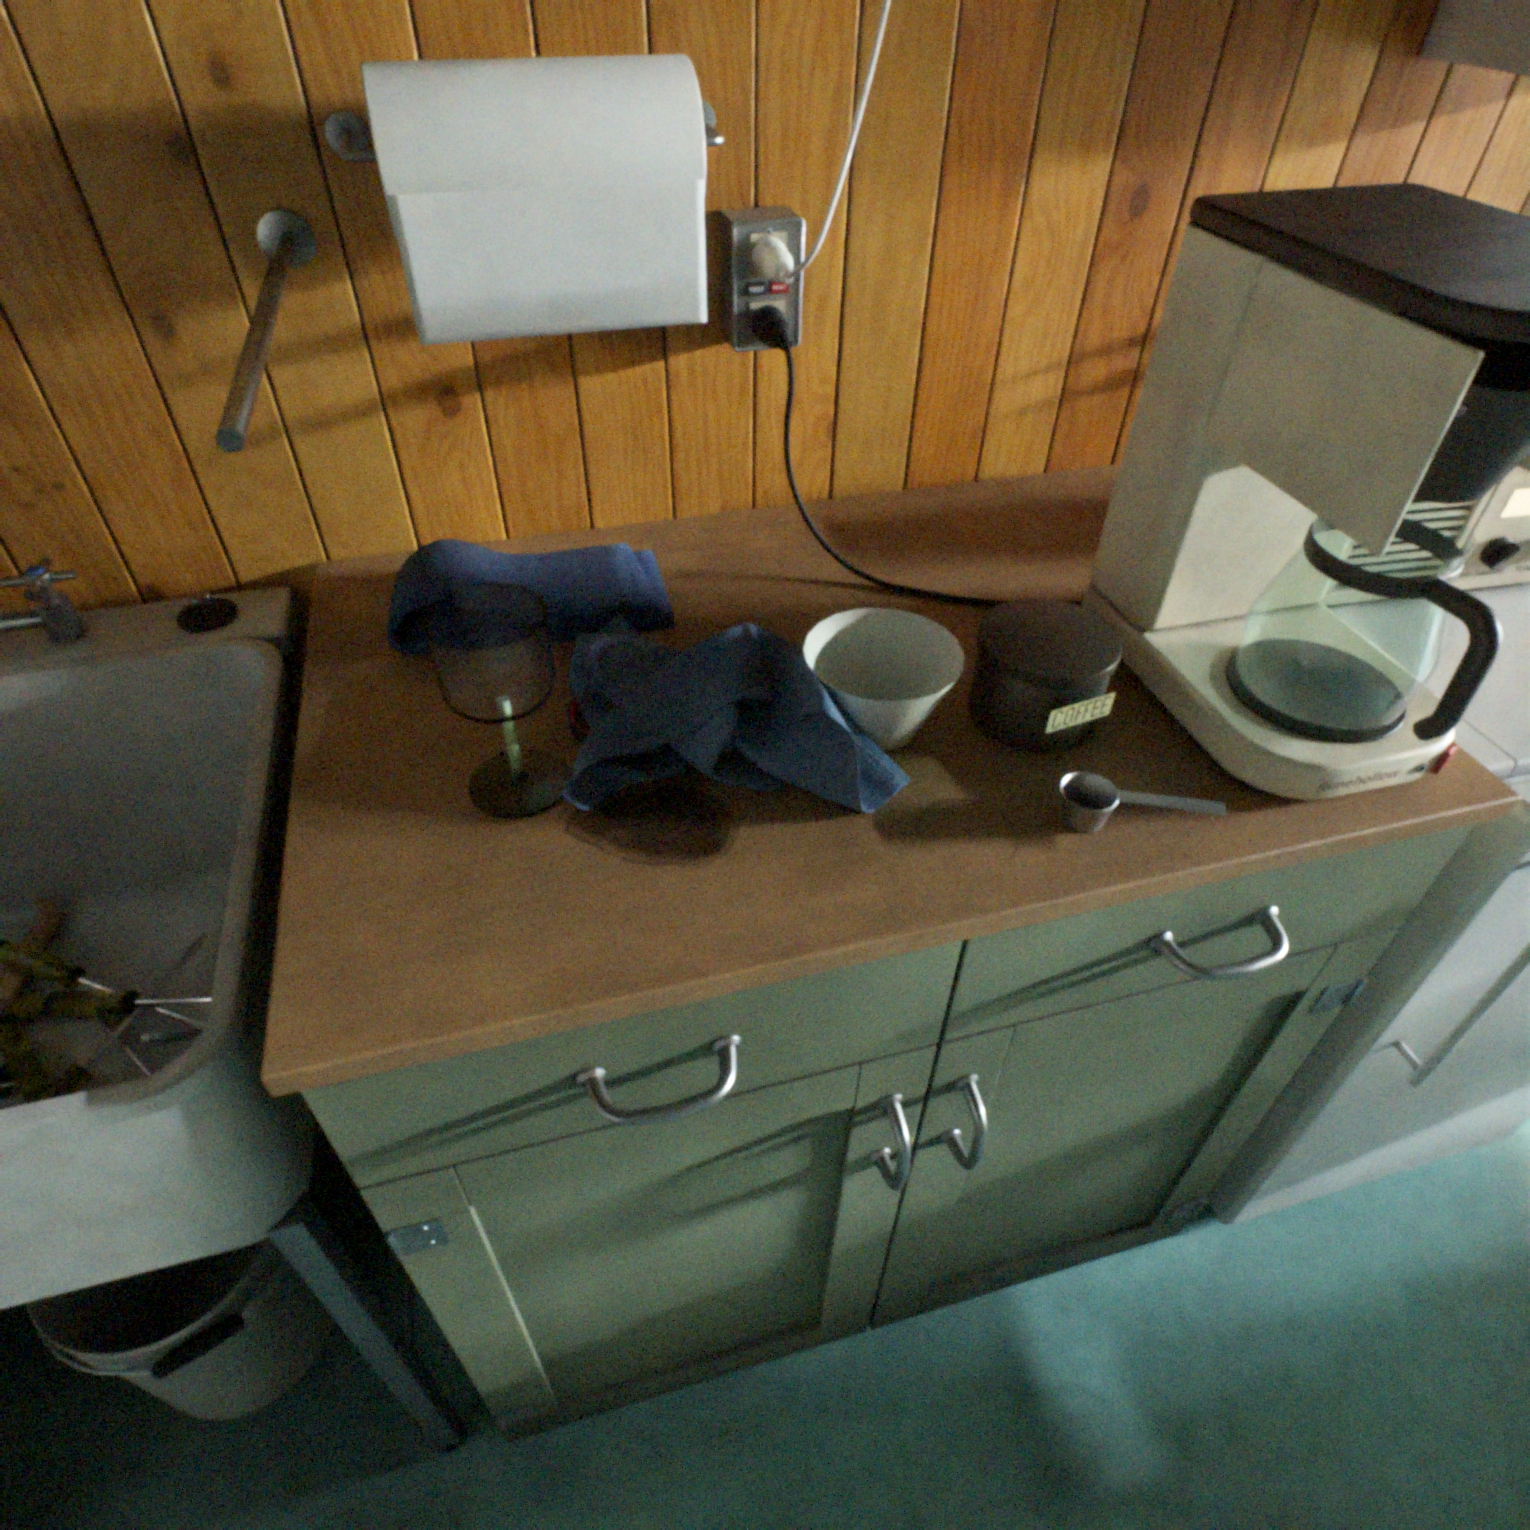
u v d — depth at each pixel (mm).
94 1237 685
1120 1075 931
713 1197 865
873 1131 847
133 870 1016
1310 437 615
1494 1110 1334
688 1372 1135
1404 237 602
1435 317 521
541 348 906
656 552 999
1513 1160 1476
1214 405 697
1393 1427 1218
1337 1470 1185
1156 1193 1193
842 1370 1258
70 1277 718
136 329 816
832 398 1016
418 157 669
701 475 1033
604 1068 668
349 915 647
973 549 1010
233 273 805
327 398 884
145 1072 865
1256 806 733
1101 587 864
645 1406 1226
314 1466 1176
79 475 871
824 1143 855
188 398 854
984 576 971
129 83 709
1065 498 1096
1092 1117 981
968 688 836
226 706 937
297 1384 1240
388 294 843
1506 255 575
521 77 677
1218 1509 1155
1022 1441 1203
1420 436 542
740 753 749
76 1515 1139
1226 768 749
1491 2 875
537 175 695
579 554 958
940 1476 1176
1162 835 710
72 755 924
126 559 930
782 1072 738
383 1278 1335
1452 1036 980
